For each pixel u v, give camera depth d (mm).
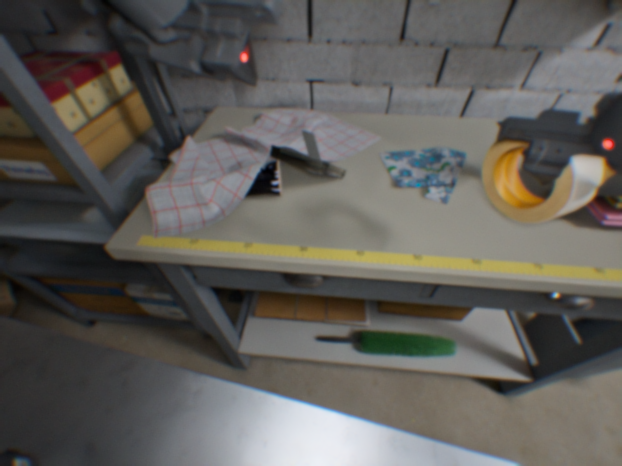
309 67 802
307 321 1057
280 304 1075
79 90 600
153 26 175
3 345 368
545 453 965
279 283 594
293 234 491
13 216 846
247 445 297
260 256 456
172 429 306
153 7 163
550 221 518
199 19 179
